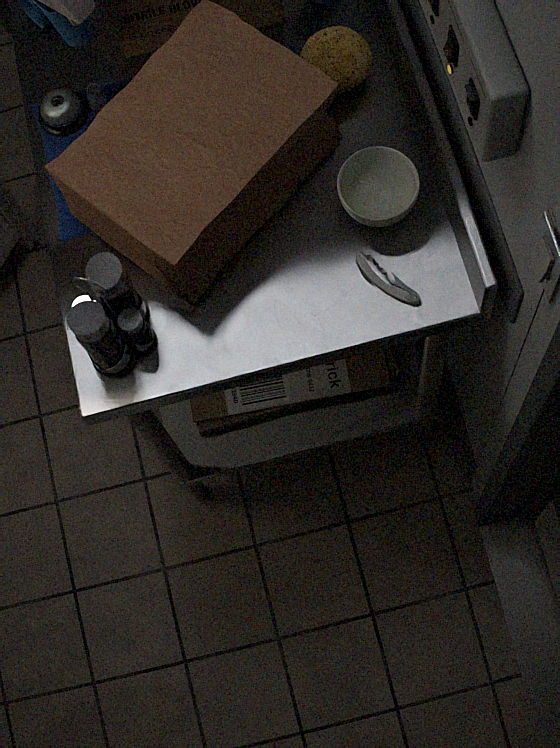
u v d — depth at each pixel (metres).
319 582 2.413
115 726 2.359
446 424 2.487
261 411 2.253
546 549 2.318
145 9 1.696
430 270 1.657
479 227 1.637
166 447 1.999
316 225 1.694
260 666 2.371
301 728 2.326
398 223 1.684
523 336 1.553
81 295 1.694
